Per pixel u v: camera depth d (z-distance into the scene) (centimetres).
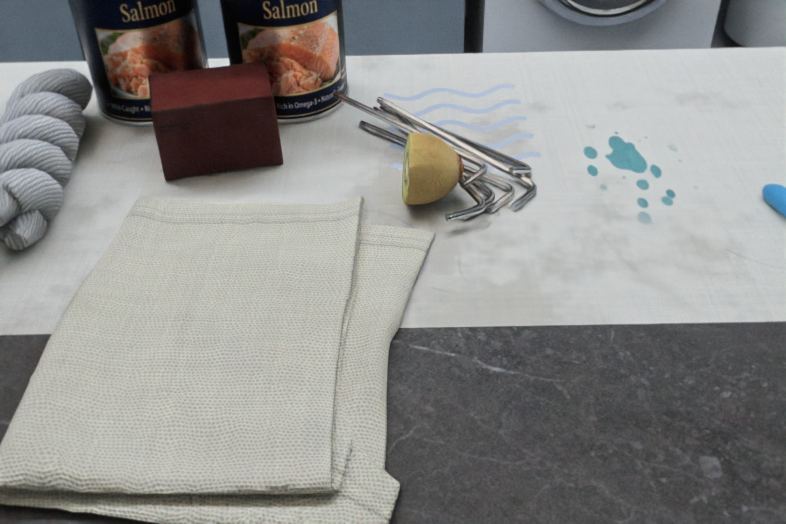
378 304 44.7
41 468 35.9
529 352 42.7
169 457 36.9
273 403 39.2
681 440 38.3
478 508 35.8
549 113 61.2
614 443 38.3
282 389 39.9
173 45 58.4
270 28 56.5
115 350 42.0
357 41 226.0
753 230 50.3
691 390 40.6
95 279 46.0
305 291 45.6
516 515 35.5
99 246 50.4
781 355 42.2
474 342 43.4
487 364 42.2
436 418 39.6
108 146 59.0
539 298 46.2
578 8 217.3
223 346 42.1
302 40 57.3
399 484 36.3
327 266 47.4
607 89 63.8
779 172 54.9
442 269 48.2
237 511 35.3
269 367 41.0
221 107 53.2
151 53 57.8
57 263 49.3
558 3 216.0
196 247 48.9
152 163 57.2
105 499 35.9
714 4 221.3
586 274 47.6
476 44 247.2
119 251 48.1
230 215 51.6
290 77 58.7
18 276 48.5
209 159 55.2
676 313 45.0
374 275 47.2
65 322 42.9
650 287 46.7
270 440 37.4
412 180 50.2
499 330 44.0
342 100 59.2
